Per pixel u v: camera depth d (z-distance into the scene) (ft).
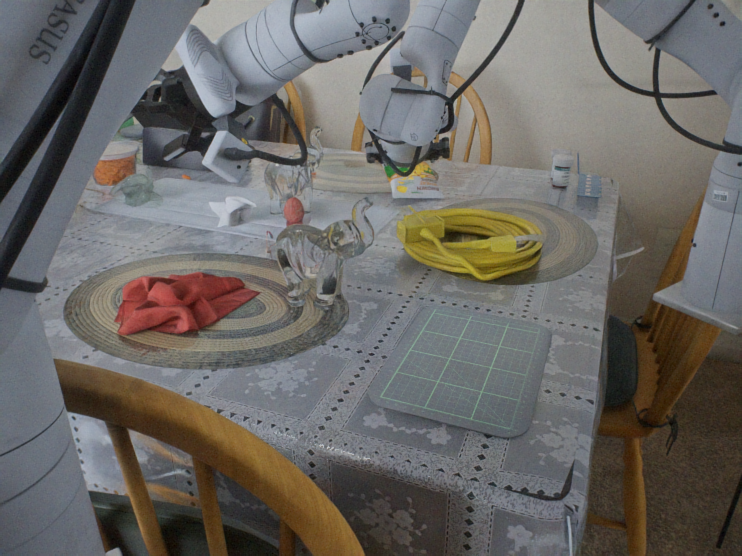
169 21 0.828
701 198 4.073
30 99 0.746
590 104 6.099
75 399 1.250
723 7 2.385
